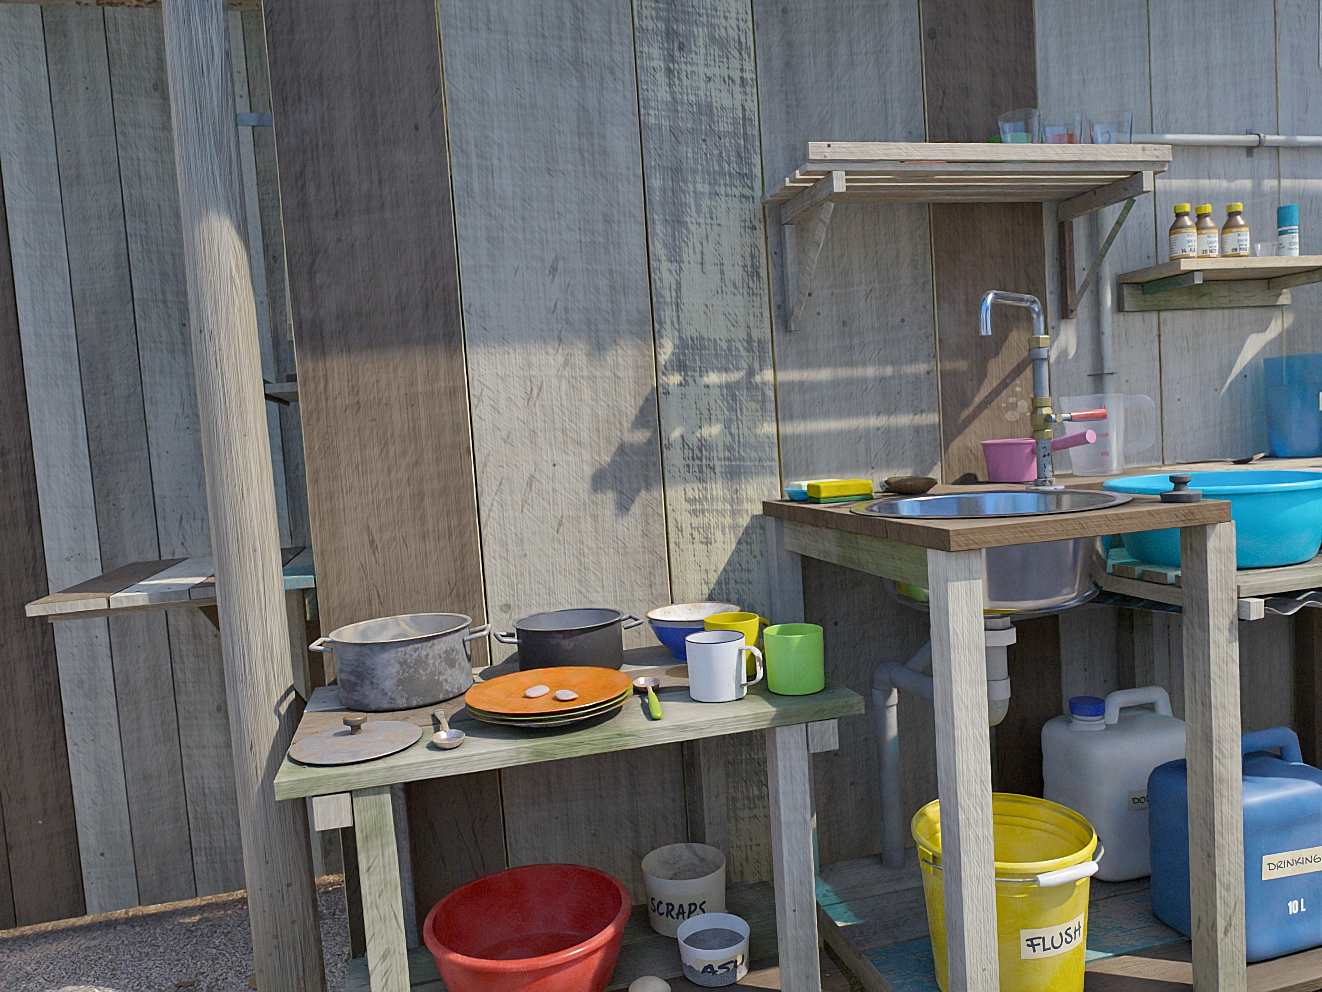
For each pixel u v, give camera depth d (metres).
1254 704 2.169
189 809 2.264
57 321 2.145
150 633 2.225
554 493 1.753
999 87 1.934
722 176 1.801
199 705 2.258
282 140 1.611
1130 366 2.043
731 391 1.826
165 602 1.607
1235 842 1.344
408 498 1.690
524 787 1.768
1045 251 1.979
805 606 1.889
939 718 1.259
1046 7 1.950
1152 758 1.727
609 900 1.613
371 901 1.231
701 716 1.337
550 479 1.750
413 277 1.674
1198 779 1.356
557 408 1.747
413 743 1.302
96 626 2.196
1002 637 1.447
